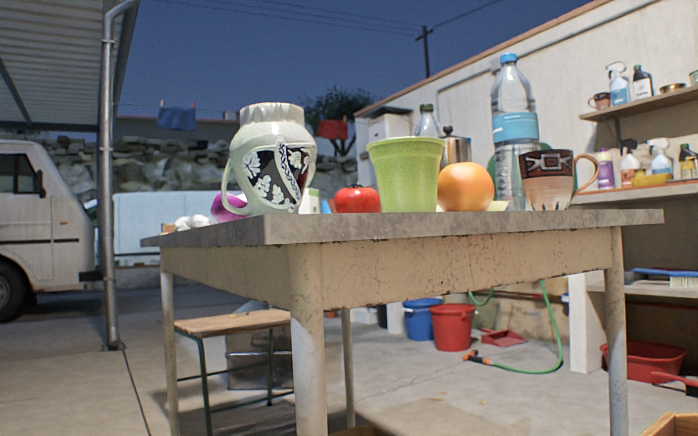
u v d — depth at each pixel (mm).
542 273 587
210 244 491
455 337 2659
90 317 4483
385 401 1922
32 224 4248
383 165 507
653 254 2151
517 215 486
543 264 589
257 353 2145
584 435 1432
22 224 4203
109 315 2982
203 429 1678
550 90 2658
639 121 2191
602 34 2337
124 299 5993
